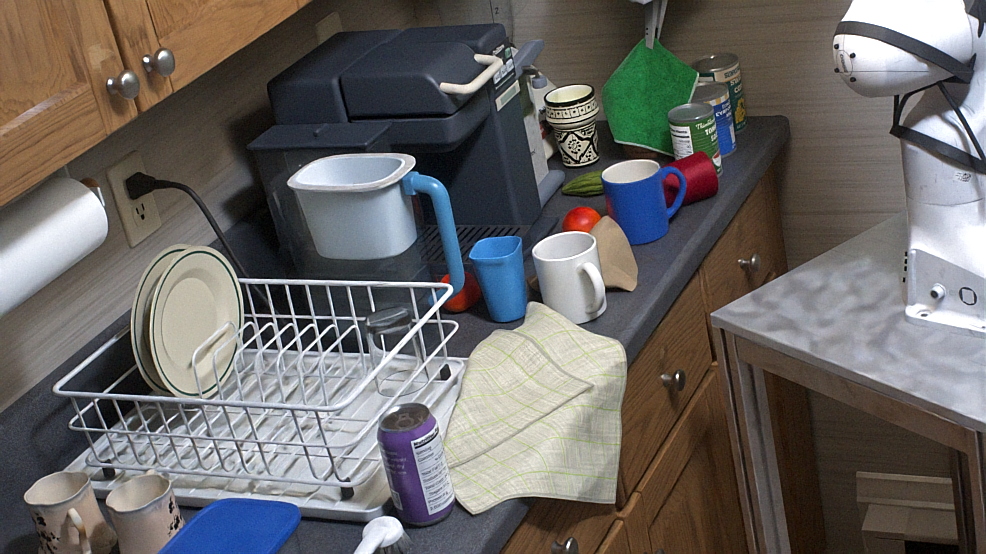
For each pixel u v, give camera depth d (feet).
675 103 8.362
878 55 6.053
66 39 5.456
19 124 5.249
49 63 5.362
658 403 7.343
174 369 6.727
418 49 7.483
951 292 6.505
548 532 6.367
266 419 6.838
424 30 7.797
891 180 8.779
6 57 5.196
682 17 8.838
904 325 6.598
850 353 6.484
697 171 7.899
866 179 8.834
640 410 7.161
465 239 7.809
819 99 8.735
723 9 8.724
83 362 6.661
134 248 7.375
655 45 8.376
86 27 5.506
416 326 6.369
